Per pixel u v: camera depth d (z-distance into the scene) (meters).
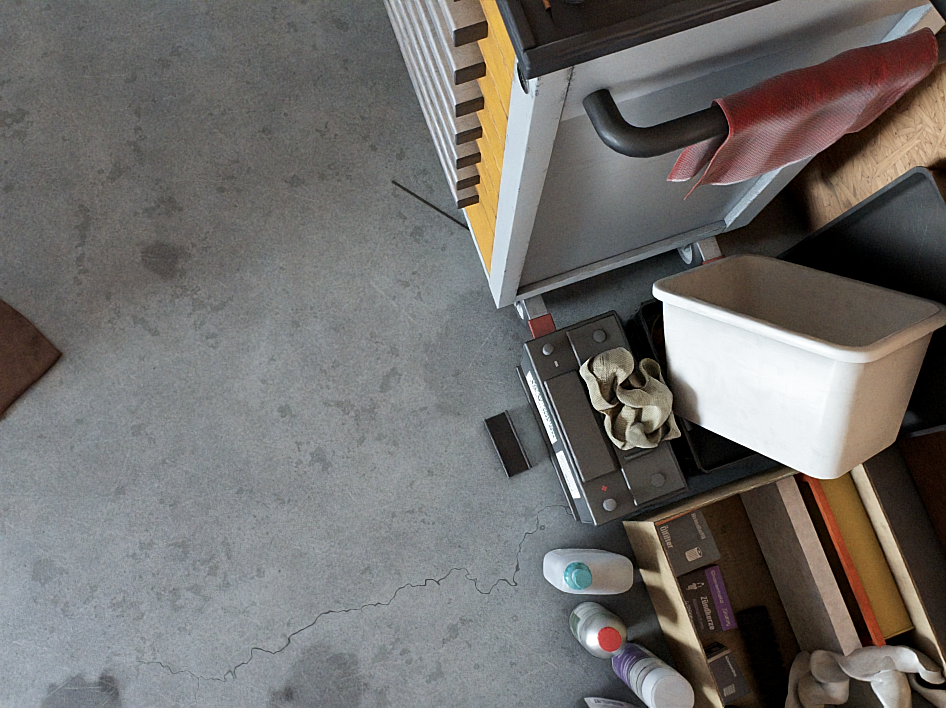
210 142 1.647
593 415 1.384
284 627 1.496
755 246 1.625
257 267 1.606
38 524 1.521
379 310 1.595
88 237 1.612
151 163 1.638
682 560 1.387
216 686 1.478
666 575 1.312
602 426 1.393
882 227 1.315
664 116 0.886
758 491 1.449
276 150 1.646
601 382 1.357
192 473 1.539
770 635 1.458
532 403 1.558
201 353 1.577
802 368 1.177
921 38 0.727
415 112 1.663
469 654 1.492
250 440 1.551
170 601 1.501
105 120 1.652
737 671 1.416
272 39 1.685
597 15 0.653
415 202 1.632
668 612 1.394
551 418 1.414
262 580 1.509
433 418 1.562
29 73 1.667
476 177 1.150
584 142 0.881
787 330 1.167
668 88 0.819
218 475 1.539
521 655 1.493
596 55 0.660
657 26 0.648
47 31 1.682
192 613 1.498
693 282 1.397
